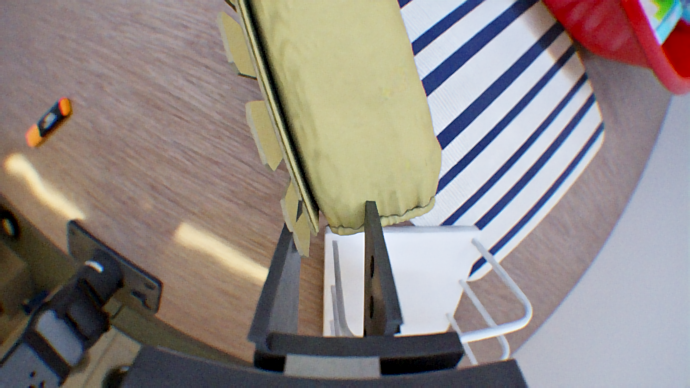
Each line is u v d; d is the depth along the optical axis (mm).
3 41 132
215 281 302
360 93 108
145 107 219
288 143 121
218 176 255
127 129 225
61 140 214
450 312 321
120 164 238
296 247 104
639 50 113
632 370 185
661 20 83
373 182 125
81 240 259
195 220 271
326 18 93
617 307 266
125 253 281
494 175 270
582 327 316
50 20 148
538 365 359
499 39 213
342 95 108
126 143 230
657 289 204
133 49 192
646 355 176
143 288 292
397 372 63
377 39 97
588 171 281
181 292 308
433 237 273
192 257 288
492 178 272
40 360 103
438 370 64
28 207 239
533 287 353
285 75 106
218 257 290
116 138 226
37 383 88
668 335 156
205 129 236
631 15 83
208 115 231
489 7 198
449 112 242
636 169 287
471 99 238
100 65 191
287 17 93
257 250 289
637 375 173
